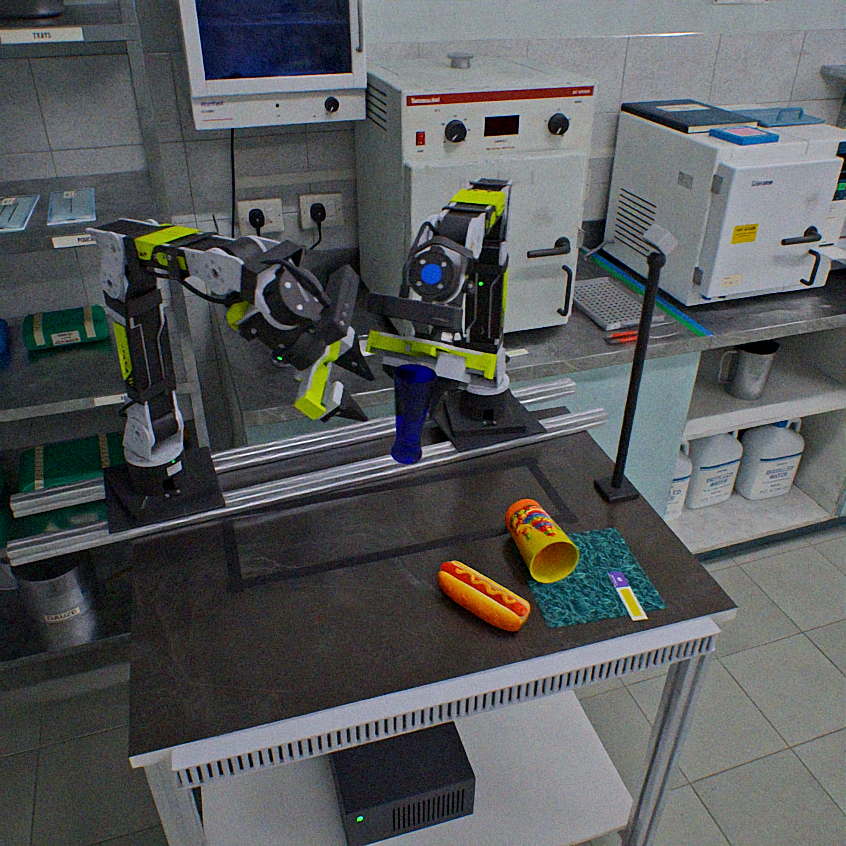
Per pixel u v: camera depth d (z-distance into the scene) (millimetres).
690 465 2406
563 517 1327
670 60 2161
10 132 1736
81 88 1737
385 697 1022
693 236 1924
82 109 1759
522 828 1531
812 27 2256
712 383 2395
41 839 1735
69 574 2014
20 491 1855
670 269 2037
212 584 1188
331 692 1022
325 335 896
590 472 1437
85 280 1958
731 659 2179
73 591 2042
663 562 1235
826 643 2229
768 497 2599
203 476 1334
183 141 1865
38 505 1324
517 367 1749
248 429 1629
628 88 2164
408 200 1604
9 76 1680
